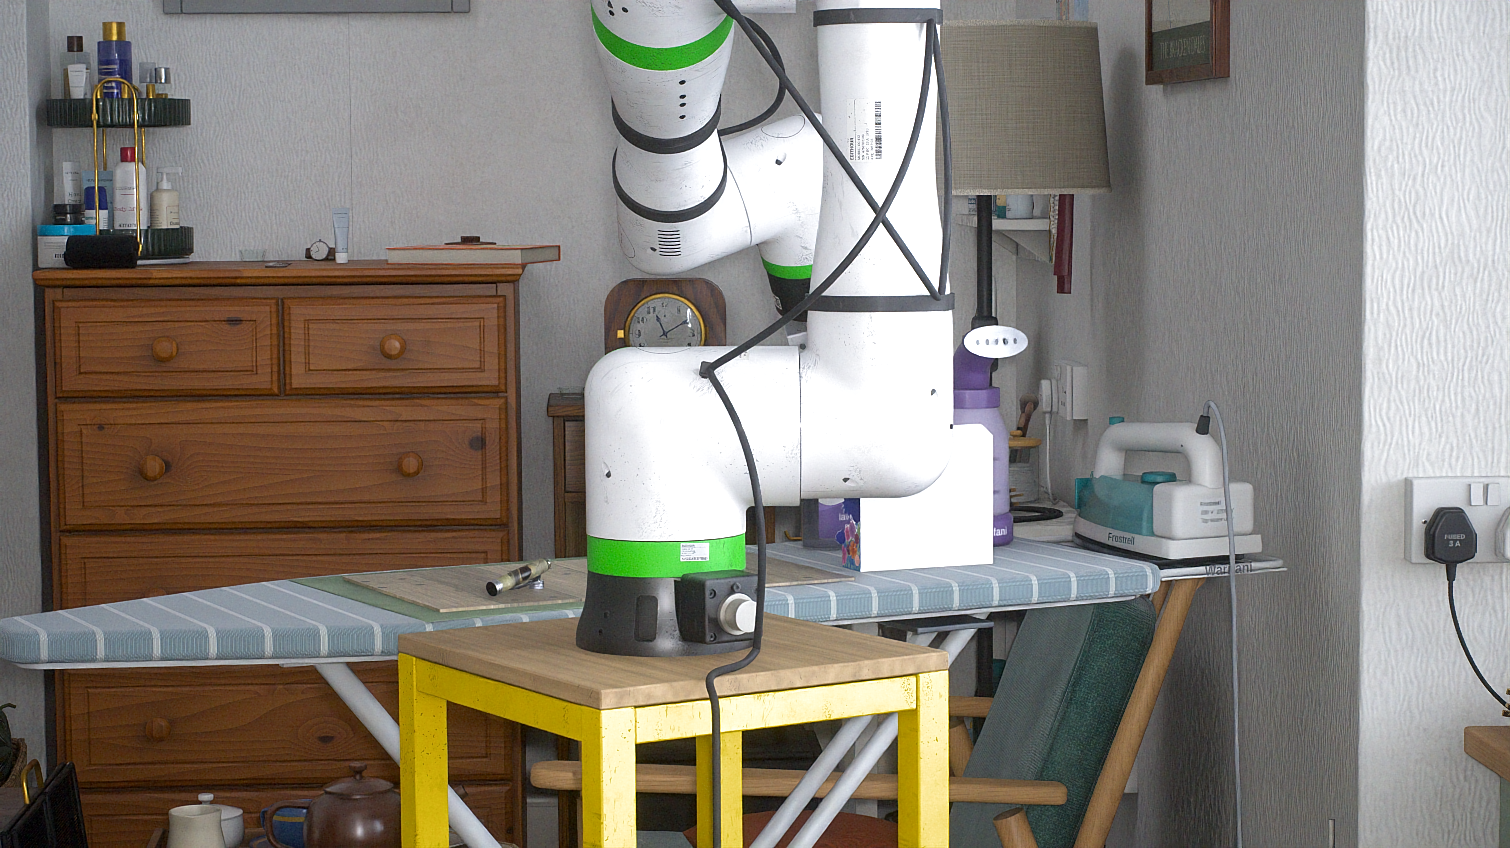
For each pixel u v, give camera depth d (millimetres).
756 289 5686
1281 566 3555
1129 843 4583
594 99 5641
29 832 3884
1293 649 3500
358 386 5203
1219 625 3909
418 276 5188
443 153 5634
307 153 5620
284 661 2864
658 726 2480
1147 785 4428
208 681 5231
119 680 5222
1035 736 3878
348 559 5227
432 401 5217
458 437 5220
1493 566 3199
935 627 3127
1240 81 3744
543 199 5651
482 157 5638
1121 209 4582
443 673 2679
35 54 5429
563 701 2505
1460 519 3133
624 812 2467
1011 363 5724
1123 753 3801
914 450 2623
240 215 5623
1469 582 3199
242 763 5247
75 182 5486
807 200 2999
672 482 2608
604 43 2705
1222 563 3366
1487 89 3157
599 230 5661
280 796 5256
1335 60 3271
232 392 5196
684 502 2611
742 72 5652
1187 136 4076
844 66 2608
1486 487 3157
